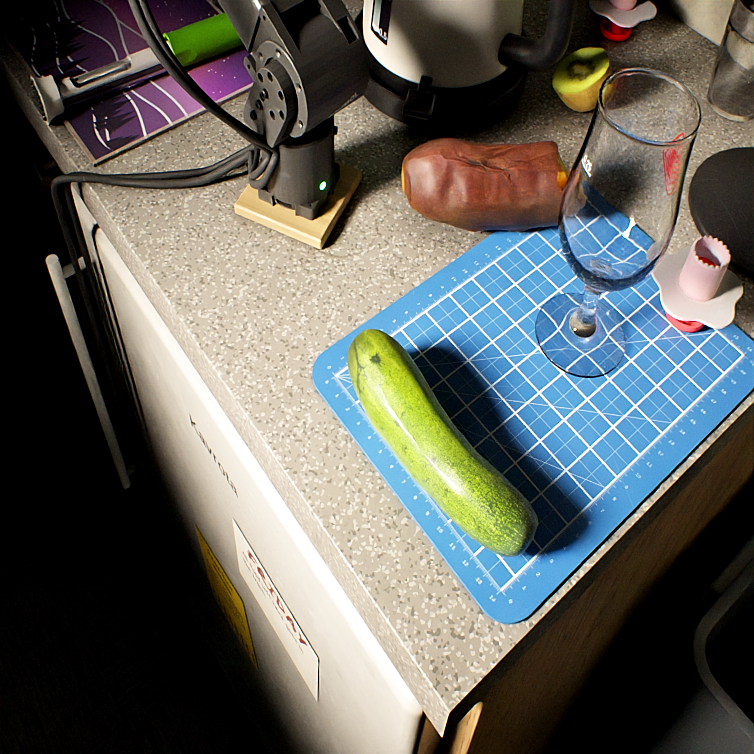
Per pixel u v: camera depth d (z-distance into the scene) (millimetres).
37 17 795
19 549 1487
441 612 487
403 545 510
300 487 529
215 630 1191
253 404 563
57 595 1443
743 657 1093
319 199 649
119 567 1477
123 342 842
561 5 643
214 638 1243
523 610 488
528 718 725
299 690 818
